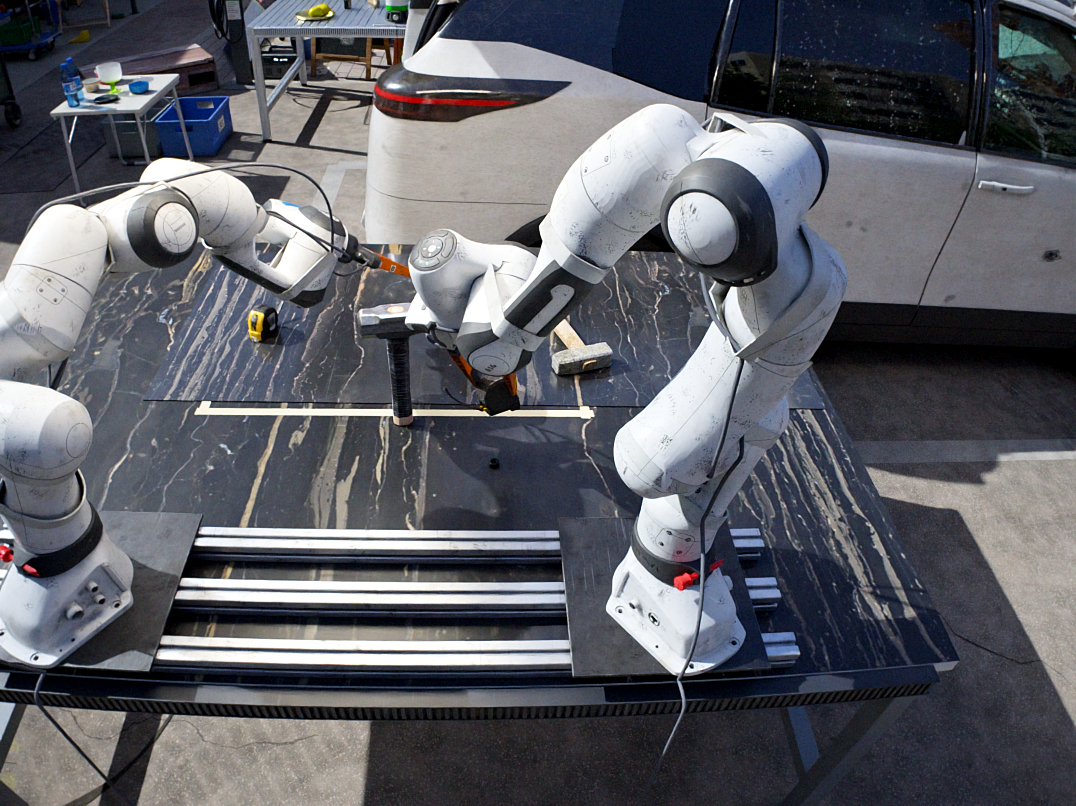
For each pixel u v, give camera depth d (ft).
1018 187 7.555
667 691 3.406
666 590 3.294
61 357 2.900
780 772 5.639
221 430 4.555
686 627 3.253
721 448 2.579
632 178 2.303
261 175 13.699
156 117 13.936
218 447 4.438
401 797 5.338
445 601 3.560
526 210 7.603
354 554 3.834
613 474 4.490
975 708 6.101
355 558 3.821
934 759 5.727
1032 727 5.943
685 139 2.232
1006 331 9.144
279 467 4.348
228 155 14.405
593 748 5.746
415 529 4.061
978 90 7.253
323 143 15.079
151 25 23.162
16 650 3.072
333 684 3.312
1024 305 8.860
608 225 2.481
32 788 5.034
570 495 4.334
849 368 10.030
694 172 2.003
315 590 3.561
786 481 4.532
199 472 4.267
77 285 2.854
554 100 6.881
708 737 5.861
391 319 4.128
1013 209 7.856
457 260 3.049
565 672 3.394
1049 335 9.241
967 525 7.850
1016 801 5.413
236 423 4.614
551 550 3.858
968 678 6.342
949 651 3.613
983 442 8.982
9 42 19.406
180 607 3.494
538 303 2.726
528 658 3.349
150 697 3.176
